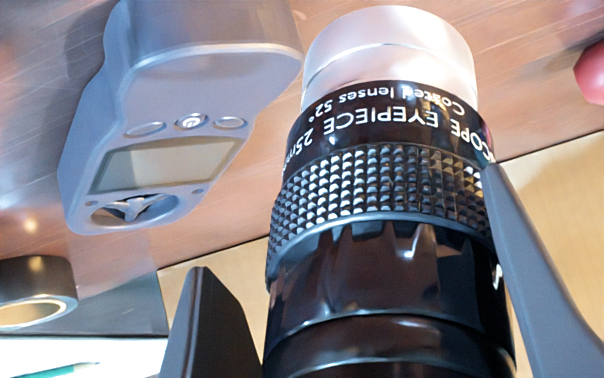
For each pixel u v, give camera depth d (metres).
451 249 0.107
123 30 0.186
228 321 0.122
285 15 0.199
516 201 0.100
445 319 0.100
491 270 0.110
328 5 0.218
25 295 0.338
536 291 0.090
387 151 0.116
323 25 0.228
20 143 0.245
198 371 0.109
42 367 0.583
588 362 0.082
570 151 0.400
